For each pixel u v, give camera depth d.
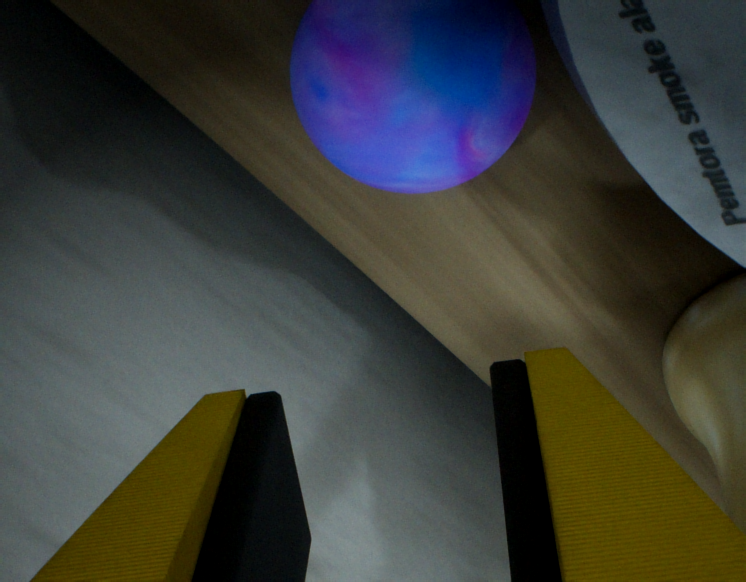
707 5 0.125
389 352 0.293
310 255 0.275
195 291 0.248
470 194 0.224
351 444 0.280
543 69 0.191
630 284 0.238
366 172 0.171
